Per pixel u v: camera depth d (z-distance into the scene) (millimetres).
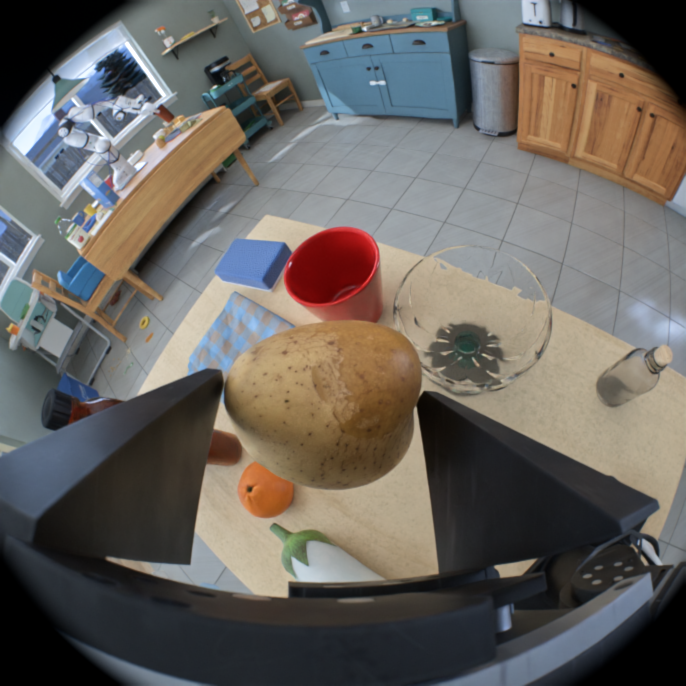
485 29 1200
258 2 1542
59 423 146
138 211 1458
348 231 290
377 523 251
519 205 1419
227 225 2091
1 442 886
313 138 2342
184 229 2315
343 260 328
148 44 1396
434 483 101
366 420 99
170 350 424
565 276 1185
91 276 1534
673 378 204
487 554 63
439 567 83
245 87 2493
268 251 398
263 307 386
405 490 258
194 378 92
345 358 102
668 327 910
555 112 1146
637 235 1125
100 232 1324
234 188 2337
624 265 1099
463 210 1507
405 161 1825
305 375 100
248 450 108
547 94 1077
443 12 1203
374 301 290
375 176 1831
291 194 2007
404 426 110
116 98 1039
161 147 1599
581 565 126
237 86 2282
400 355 106
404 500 254
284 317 380
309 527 266
